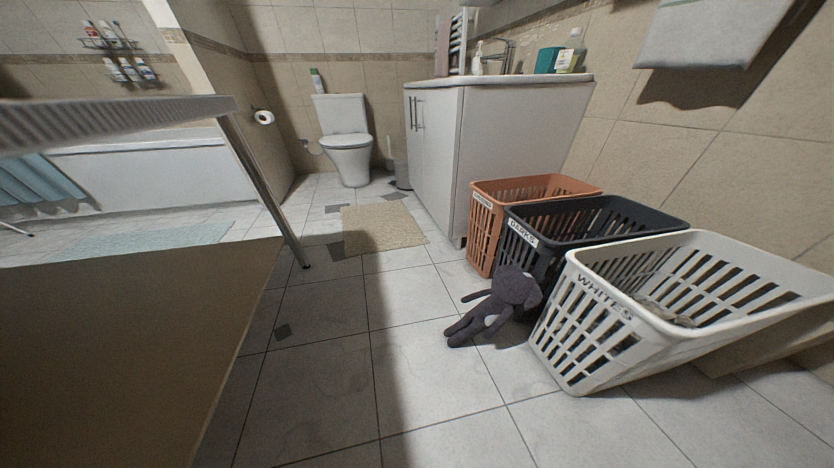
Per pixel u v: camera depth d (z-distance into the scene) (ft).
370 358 2.305
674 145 1.987
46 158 4.149
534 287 1.849
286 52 5.592
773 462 1.610
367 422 1.861
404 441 1.755
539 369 2.175
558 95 2.491
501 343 2.405
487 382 2.091
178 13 3.279
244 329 1.894
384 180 6.821
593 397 1.970
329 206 5.375
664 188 2.114
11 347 1.808
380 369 2.211
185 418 1.382
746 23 1.356
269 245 2.929
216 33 4.228
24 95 5.162
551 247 1.765
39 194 4.256
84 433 1.332
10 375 1.624
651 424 1.805
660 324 1.115
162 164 4.579
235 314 2.025
